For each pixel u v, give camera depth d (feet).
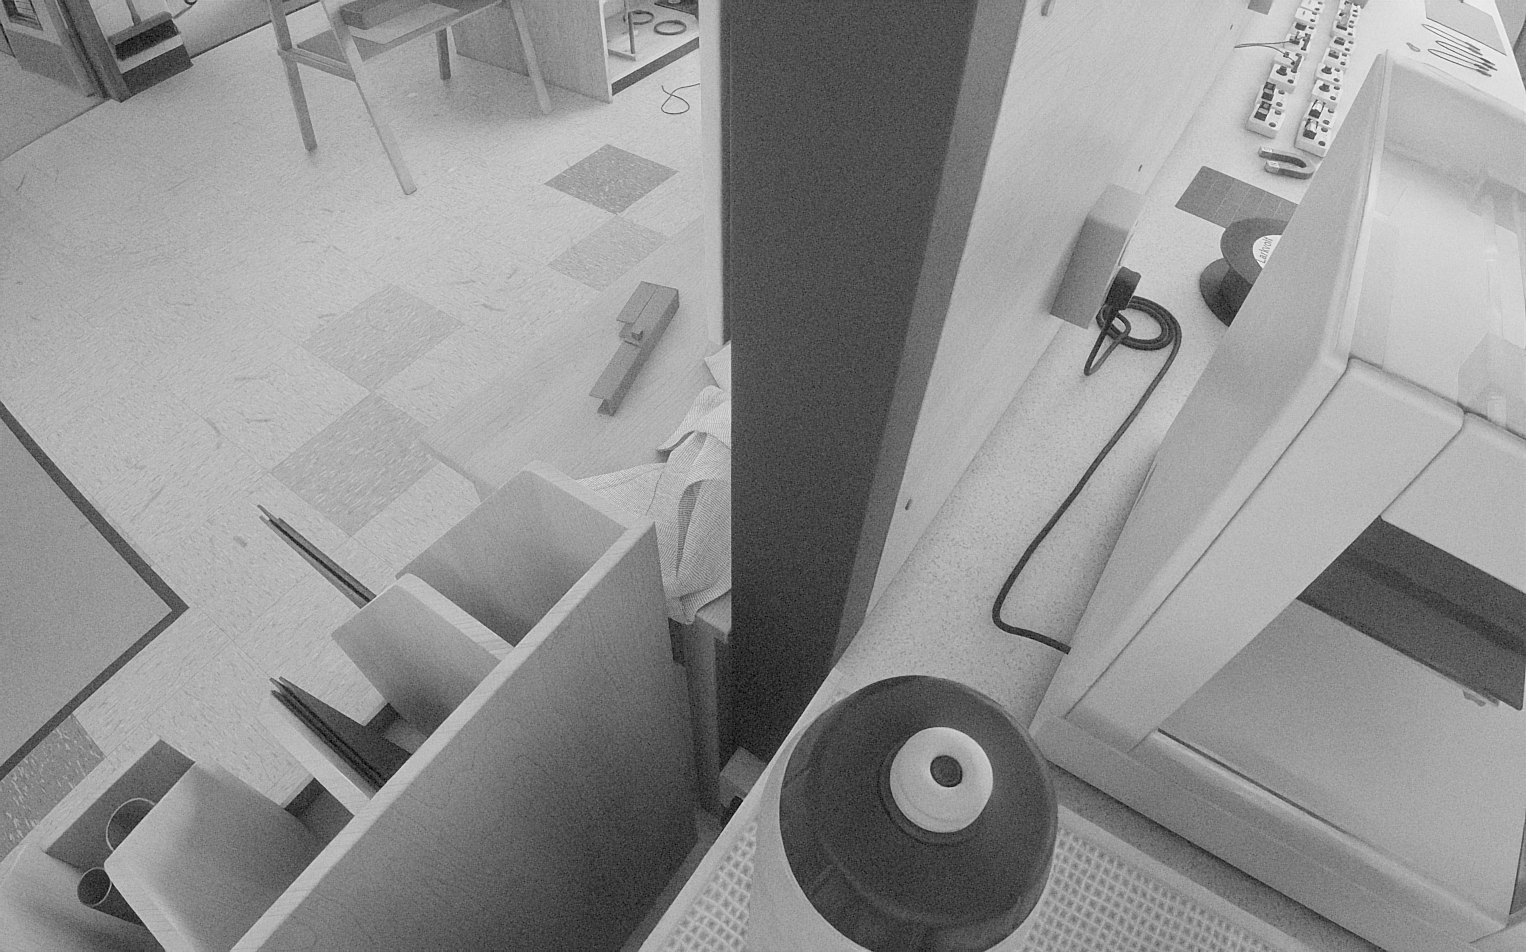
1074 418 2.756
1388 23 5.610
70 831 2.769
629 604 1.907
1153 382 2.851
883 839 0.527
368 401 6.160
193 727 4.482
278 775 4.335
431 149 8.558
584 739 2.067
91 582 5.070
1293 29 5.115
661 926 1.116
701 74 1.166
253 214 7.797
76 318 6.798
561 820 2.205
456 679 2.163
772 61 1.009
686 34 9.837
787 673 2.293
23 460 5.730
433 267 7.227
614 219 7.731
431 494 5.605
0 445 5.823
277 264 7.262
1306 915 1.752
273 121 9.048
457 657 1.910
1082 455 2.650
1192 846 1.866
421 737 4.322
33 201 8.117
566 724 1.922
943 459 2.086
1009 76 1.040
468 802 1.668
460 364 6.431
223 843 2.156
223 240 7.519
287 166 8.378
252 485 5.623
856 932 0.534
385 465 5.762
